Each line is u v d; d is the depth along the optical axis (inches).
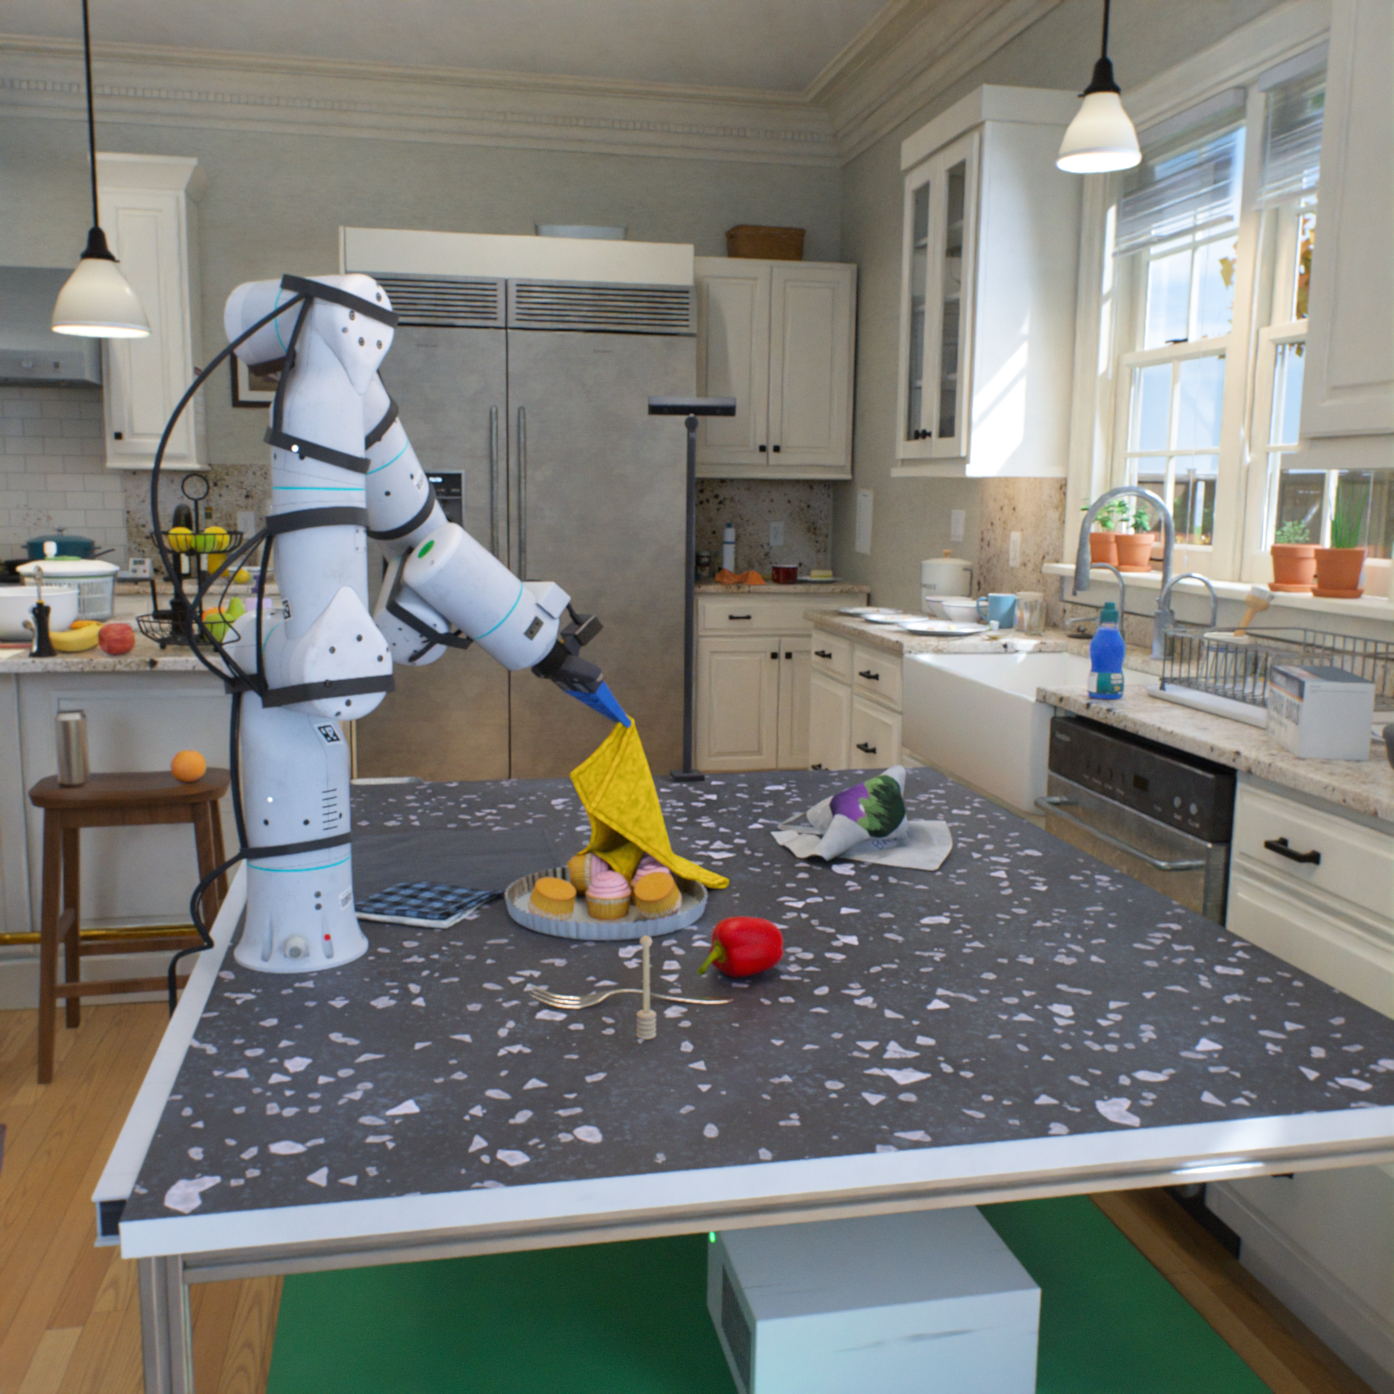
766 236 229.66
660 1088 51.59
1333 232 92.28
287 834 62.95
